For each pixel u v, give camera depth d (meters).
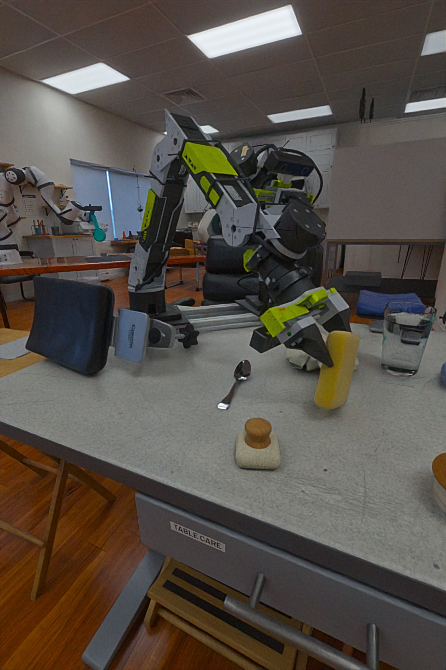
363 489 0.330
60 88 4.763
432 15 3.254
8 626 0.836
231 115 6.106
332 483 0.339
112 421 0.455
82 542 1.055
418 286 3.930
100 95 5.061
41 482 1.308
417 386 0.534
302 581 0.296
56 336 0.641
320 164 6.762
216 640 0.783
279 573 0.305
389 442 0.400
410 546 0.272
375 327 0.803
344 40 3.669
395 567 0.255
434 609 0.248
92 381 0.574
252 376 0.581
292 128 7.015
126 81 4.583
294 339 0.409
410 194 3.151
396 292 3.621
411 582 0.249
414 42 3.739
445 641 0.249
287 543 0.293
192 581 0.814
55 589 0.919
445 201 3.054
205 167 0.509
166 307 0.878
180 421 0.452
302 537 0.284
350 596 0.276
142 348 0.549
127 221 6.676
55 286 0.638
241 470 0.359
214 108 5.723
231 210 0.484
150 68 4.229
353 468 0.359
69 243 4.710
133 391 0.537
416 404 0.482
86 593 0.908
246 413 0.468
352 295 4.552
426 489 0.329
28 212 4.655
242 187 0.535
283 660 0.653
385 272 5.453
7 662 0.766
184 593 0.779
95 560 0.997
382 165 3.175
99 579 0.943
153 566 0.926
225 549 0.329
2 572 0.968
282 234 0.431
